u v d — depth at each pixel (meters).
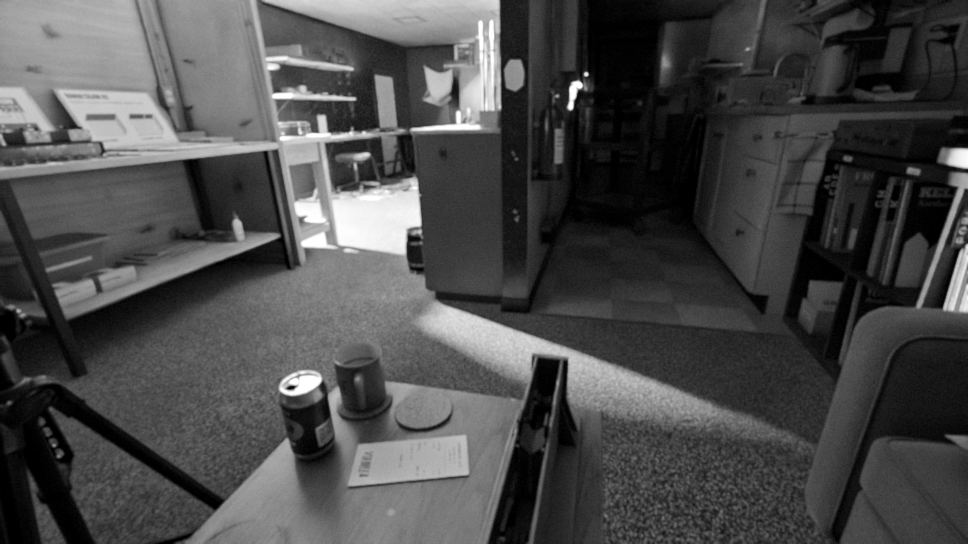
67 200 2.067
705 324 1.903
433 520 0.544
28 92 1.902
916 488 0.585
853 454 0.740
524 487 0.524
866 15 2.067
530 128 1.801
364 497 0.579
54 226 2.024
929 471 0.592
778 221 1.828
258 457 1.217
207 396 1.493
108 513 1.054
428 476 0.608
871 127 1.389
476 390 1.488
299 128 2.765
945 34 1.668
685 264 2.646
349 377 0.707
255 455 1.224
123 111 2.204
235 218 2.465
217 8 2.336
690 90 3.173
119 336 1.931
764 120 1.909
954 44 1.615
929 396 0.657
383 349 1.766
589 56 5.947
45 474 0.642
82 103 2.045
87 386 1.568
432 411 0.735
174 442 1.282
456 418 0.726
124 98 2.236
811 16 2.280
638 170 3.121
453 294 2.200
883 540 0.664
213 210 2.821
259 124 2.517
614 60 7.311
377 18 5.182
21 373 1.661
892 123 1.289
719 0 4.744
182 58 2.493
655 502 1.045
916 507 0.570
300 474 0.619
